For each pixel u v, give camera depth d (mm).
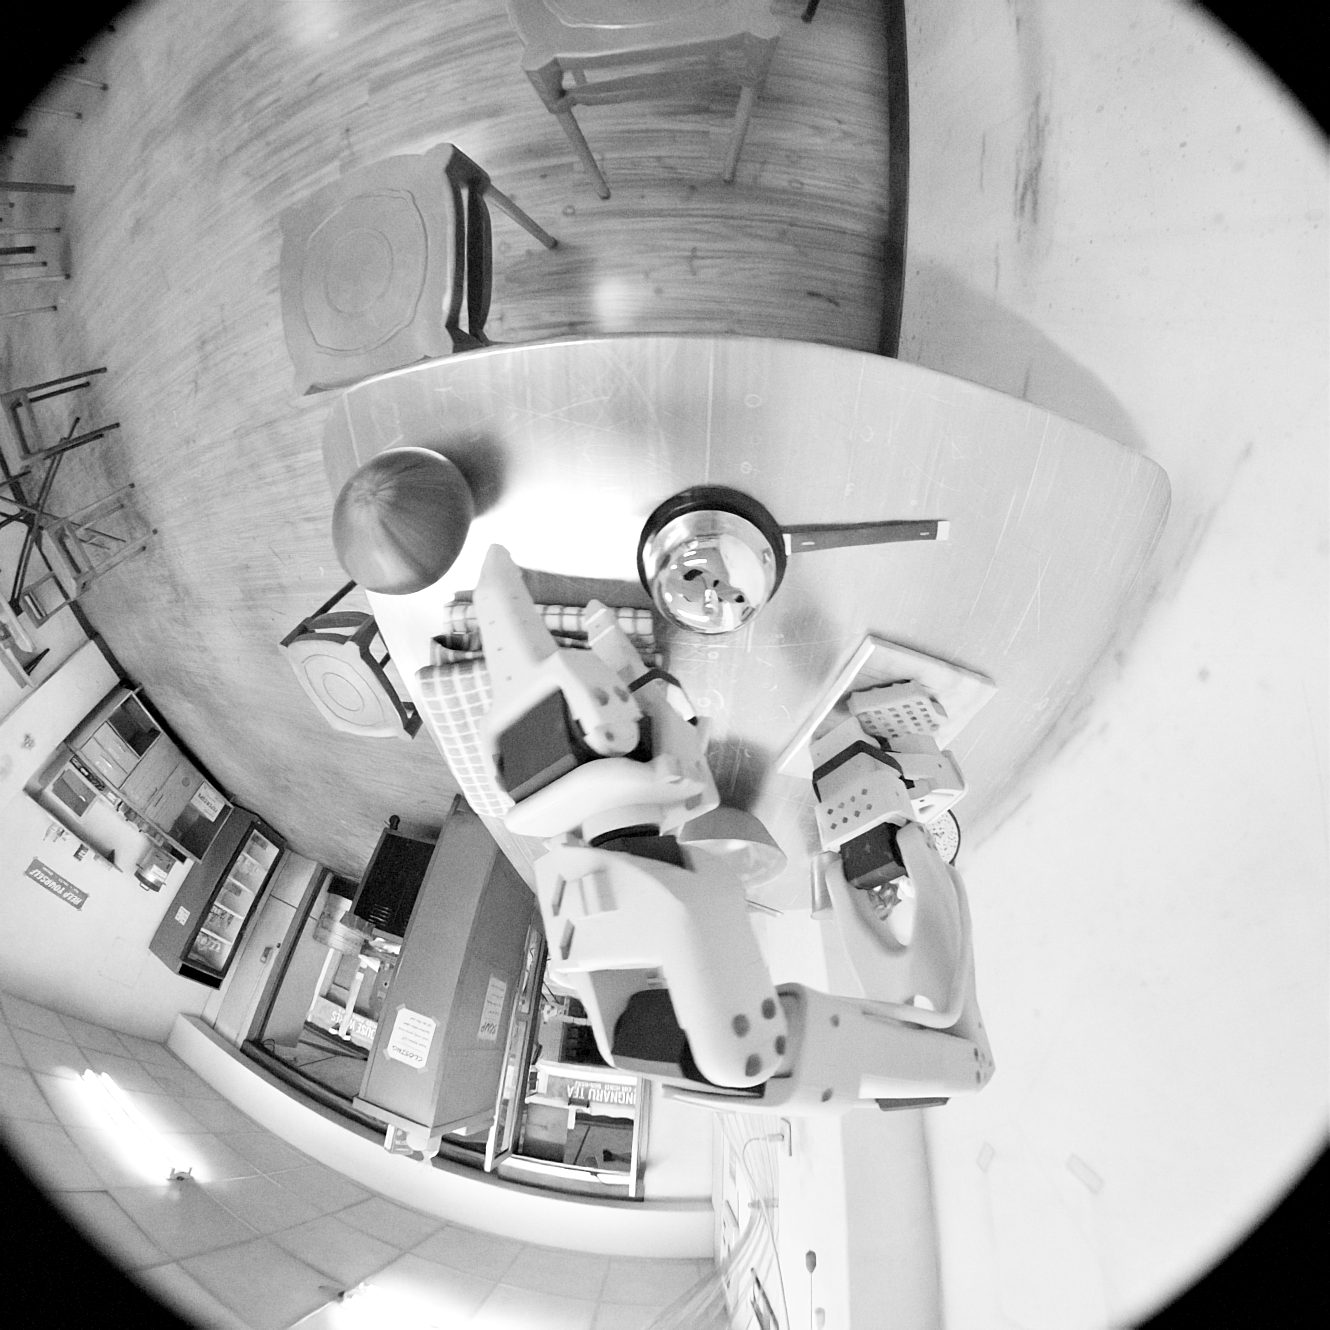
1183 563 170
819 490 201
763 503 208
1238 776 108
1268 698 92
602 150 450
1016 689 283
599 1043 78
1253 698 104
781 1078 59
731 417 182
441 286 316
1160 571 196
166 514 889
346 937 3072
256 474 852
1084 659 259
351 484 148
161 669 1524
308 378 360
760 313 673
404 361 367
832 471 194
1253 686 105
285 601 1152
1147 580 212
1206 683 149
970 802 397
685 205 533
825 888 414
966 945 112
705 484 204
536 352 163
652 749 118
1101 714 266
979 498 192
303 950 2776
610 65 165
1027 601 230
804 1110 53
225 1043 1362
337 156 350
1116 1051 116
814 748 256
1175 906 131
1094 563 204
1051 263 219
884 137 372
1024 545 205
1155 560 201
